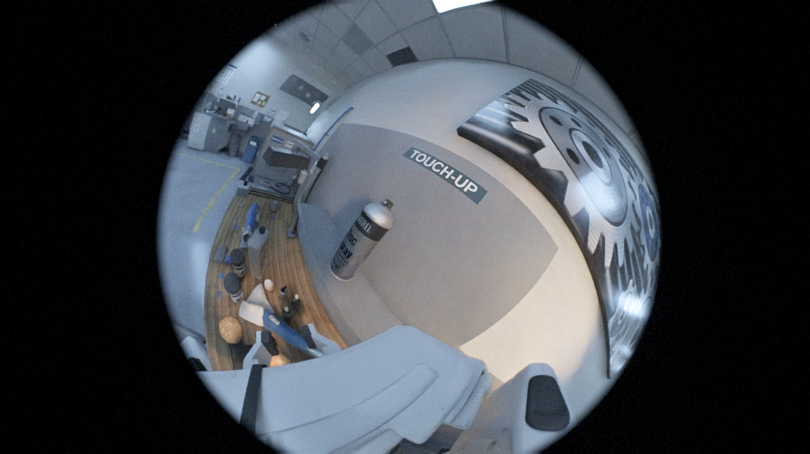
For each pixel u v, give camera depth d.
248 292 0.165
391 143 0.353
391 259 0.313
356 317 0.217
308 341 0.057
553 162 0.130
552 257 0.153
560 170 0.121
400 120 0.371
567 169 0.105
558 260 0.149
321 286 0.216
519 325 0.174
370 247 0.251
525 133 0.159
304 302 0.381
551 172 0.138
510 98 0.151
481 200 0.238
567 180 0.112
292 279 0.407
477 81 0.222
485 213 0.233
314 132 1.127
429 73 0.357
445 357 0.055
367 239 0.237
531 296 0.176
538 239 0.176
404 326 0.089
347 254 0.244
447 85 0.294
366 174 0.380
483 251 0.230
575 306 0.086
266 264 0.316
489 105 0.197
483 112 0.210
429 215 0.283
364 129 0.442
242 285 0.151
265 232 0.270
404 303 0.289
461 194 0.257
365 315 0.238
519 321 0.177
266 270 0.303
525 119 0.147
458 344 0.222
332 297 0.198
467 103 0.258
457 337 0.227
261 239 0.240
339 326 0.394
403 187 0.316
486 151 0.242
